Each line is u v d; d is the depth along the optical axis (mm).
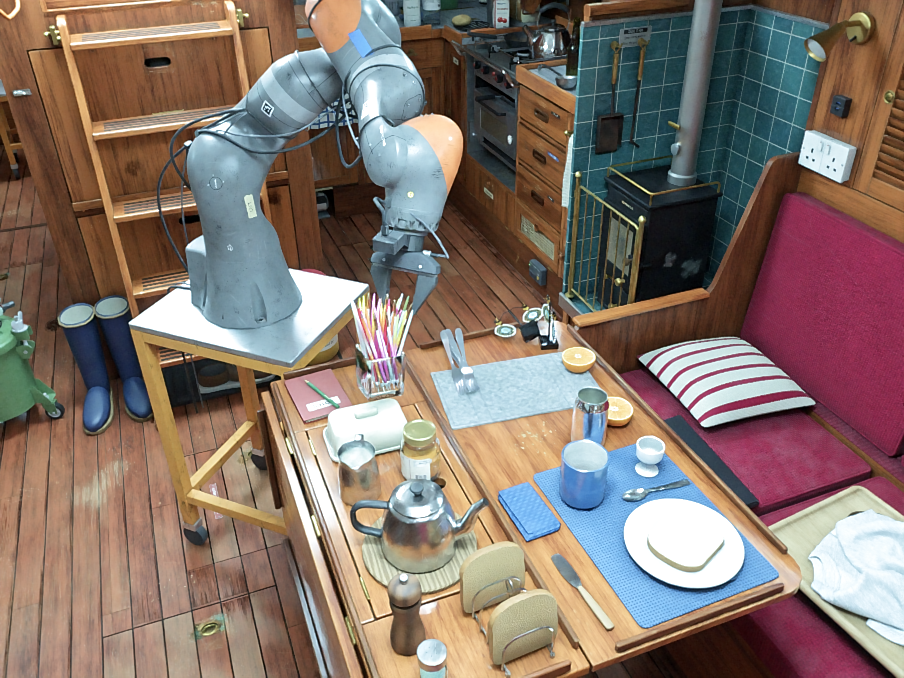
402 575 1098
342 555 1311
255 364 1798
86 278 2775
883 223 1902
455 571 1267
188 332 1859
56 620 2100
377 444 1510
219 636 2050
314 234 3004
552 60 3330
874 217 1922
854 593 1439
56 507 2448
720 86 2376
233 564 2247
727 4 2261
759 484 1849
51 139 2511
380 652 1157
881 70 1819
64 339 3247
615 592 1237
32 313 3425
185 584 2191
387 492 1432
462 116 3892
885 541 1544
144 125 2410
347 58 1484
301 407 1628
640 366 2270
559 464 1486
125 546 2310
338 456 1381
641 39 2196
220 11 2500
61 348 3191
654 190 2221
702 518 1350
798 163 2094
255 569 2230
